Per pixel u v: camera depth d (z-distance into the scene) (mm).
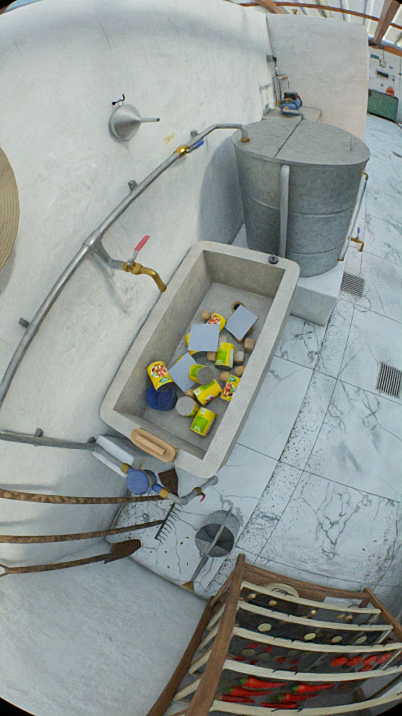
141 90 443
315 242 1054
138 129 507
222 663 283
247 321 1073
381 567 876
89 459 947
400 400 1266
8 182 289
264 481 1297
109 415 864
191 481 1379
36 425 637
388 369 1354
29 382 580
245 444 1402
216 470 725
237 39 520
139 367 949
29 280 487
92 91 333
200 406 1055
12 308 469
